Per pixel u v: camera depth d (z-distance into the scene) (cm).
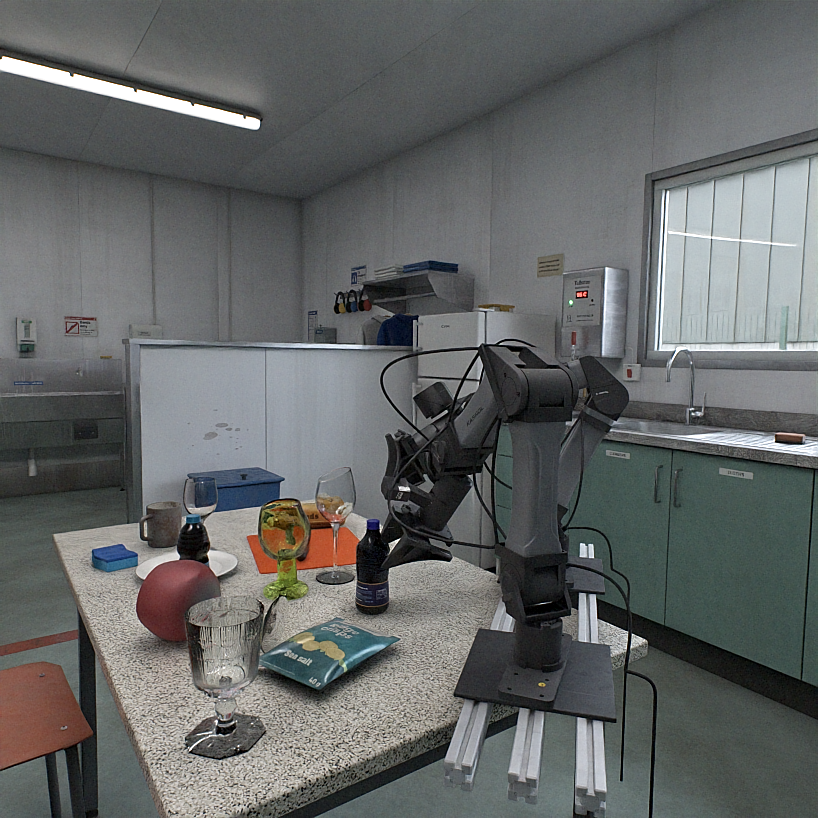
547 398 81.4
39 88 381.0
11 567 346.0
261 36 313.9
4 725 125.2
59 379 518.9
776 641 213.1
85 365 529.1
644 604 255.0
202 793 65.2
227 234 598.9
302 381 340.2
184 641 99.3
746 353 277.3
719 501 227.7
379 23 299.9
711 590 231.4
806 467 204.8
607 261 333.8
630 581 260.2
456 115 411.5
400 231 494.0
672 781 178.0
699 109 289.5
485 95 379.7
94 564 132.8
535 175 374.2
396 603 115.6
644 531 253.8
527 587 82.4
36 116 426.3
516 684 78.7
